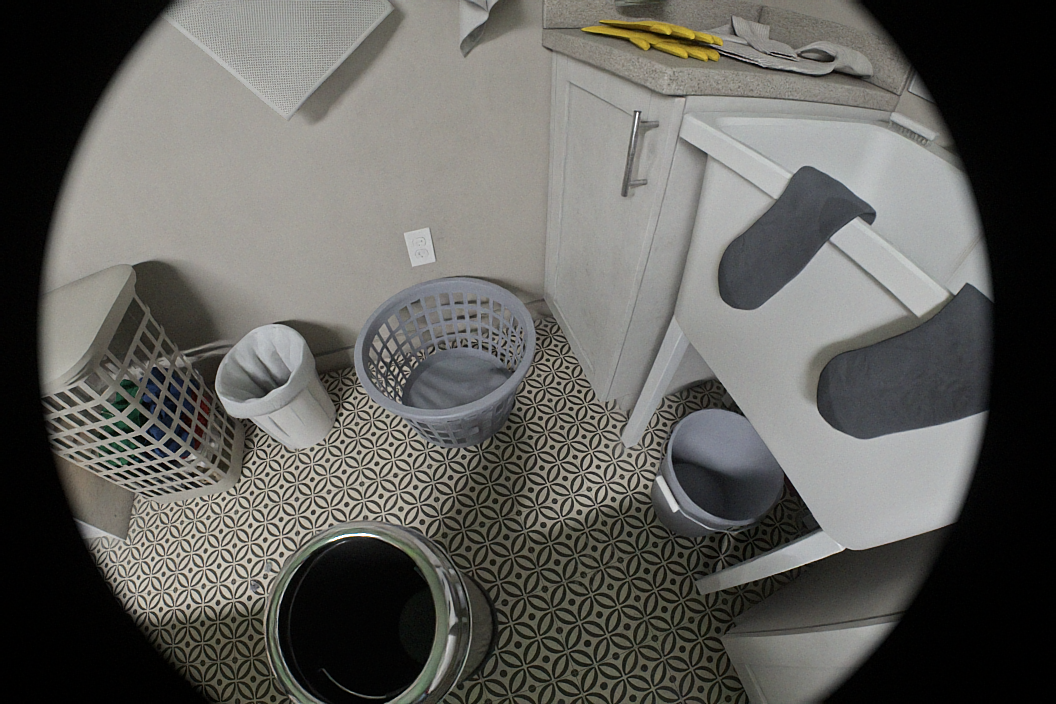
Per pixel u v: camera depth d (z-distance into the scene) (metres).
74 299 0.574
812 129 0.480
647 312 0.782
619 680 0.659
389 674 0.520
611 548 0.859
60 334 0.504
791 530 0.844
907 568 0.366
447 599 0.375
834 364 0.314
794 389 0.406
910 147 0.479
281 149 0.718
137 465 0.718
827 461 0.372
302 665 0.354
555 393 1.169
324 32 0.588
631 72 0.482
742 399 0.510
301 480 0.978
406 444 1.060
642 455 1.021
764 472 0.774
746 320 0.463
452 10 0.633
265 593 0.768
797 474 0.426
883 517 0.302
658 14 0.710
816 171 0.296
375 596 0.620
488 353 1.221
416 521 0.913
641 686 0.647
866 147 0.536
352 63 0.648
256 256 0.870
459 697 0.645
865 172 0.566
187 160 0.650
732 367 0.517
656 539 0.866
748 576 0.580
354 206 0.875
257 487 0.957
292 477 0.983
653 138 0.523
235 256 0.848
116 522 0.793
